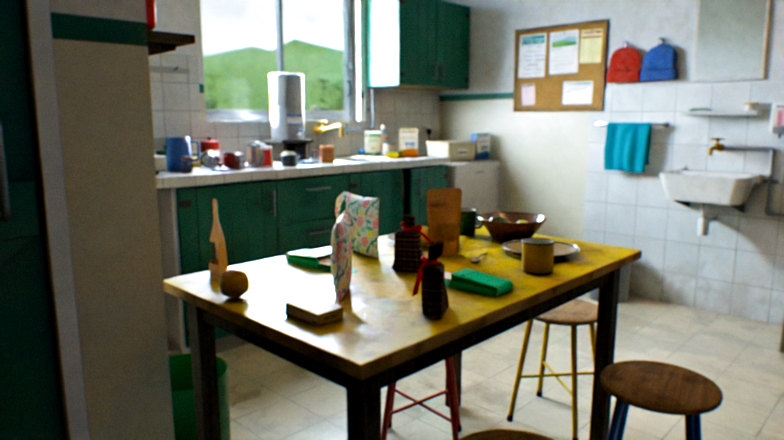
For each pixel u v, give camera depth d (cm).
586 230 398.8
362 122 414.8
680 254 357.1
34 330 117.2
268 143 349.1
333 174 338.5
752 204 326.2
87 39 116.4
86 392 124.0
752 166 324.0
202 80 325.1
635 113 366.2
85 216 120.0
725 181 301.9
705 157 340.6
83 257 120.6
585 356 282.8
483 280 135.6
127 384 130.4
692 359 278.1
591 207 394.3
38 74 110.7
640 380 154.5
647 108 360.6
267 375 262.5
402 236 153.6
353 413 105.7
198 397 150.2
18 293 114.4
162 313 134.6
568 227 409.1
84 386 123.8
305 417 225.0
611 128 369.2
